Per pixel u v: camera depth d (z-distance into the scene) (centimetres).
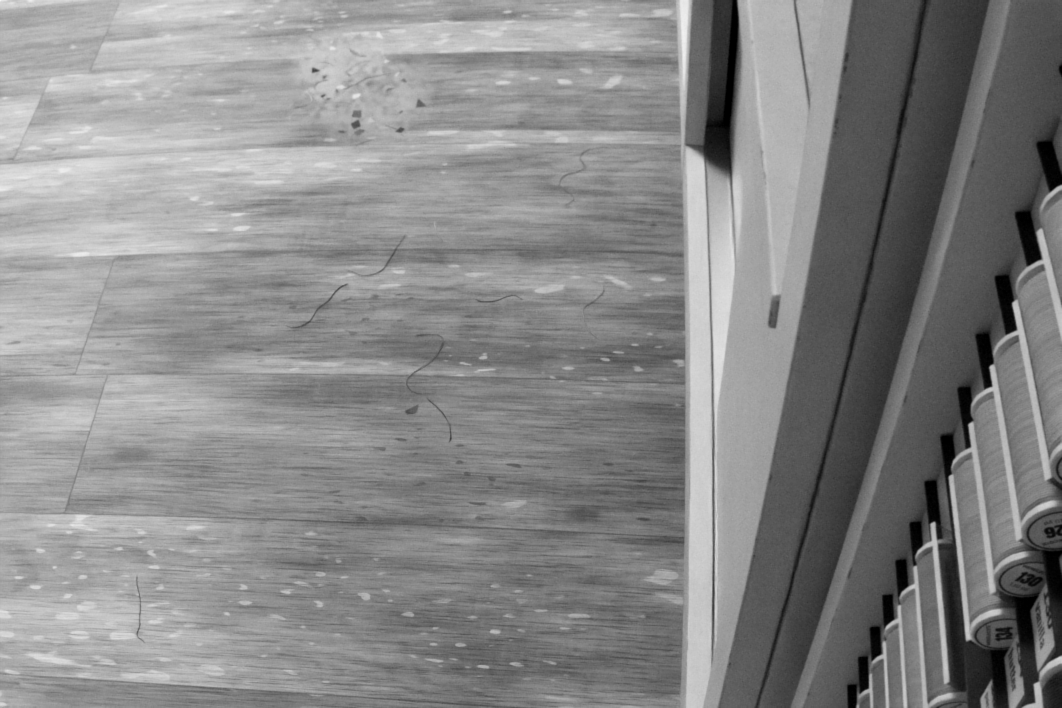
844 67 32.0
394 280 133.8
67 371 136.1
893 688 40.3
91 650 118.7
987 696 33.0
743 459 79.4
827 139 34.6
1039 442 26.4
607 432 119.7
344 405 126.9
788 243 46.8
